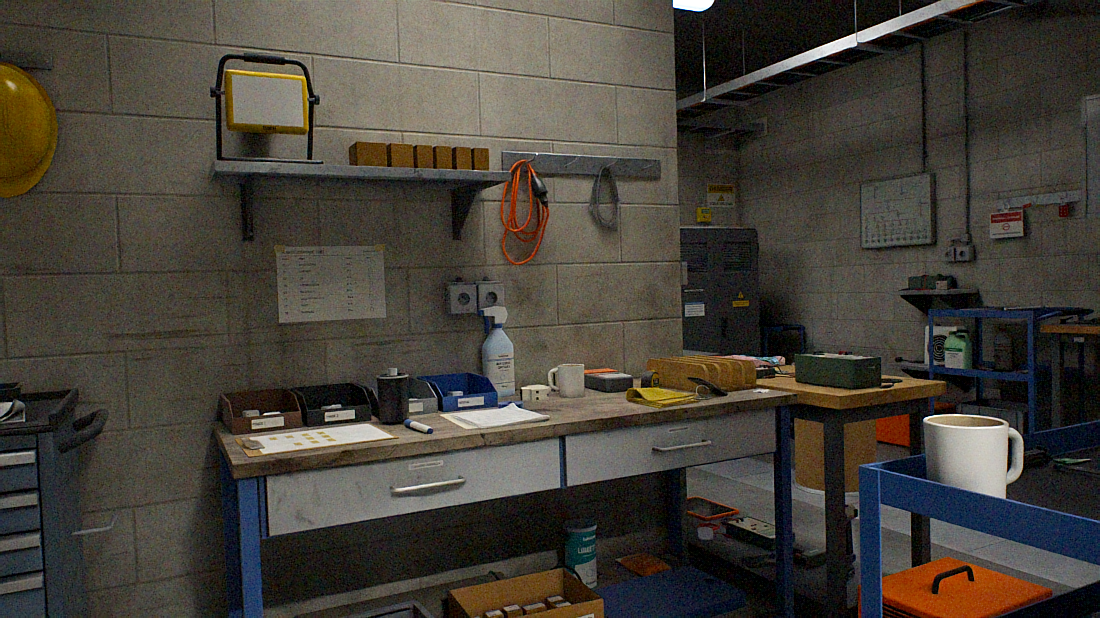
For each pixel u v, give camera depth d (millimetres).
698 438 2064
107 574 1950
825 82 5784
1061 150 4309
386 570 2275
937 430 803
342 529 2214
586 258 2560
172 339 2007
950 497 782
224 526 2029
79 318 1912
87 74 1910
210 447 2053
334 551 2205
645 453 1988
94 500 1934
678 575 2422
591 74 2556
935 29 3930
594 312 2578
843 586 2188
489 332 2408
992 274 4699
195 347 2032
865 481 873
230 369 2072
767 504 3841
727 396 2182
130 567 1973
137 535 1979
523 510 2473
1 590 1437
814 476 4000
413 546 2311
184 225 2015
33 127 1757
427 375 2320
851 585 2359
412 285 2294
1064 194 4298
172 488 2014
